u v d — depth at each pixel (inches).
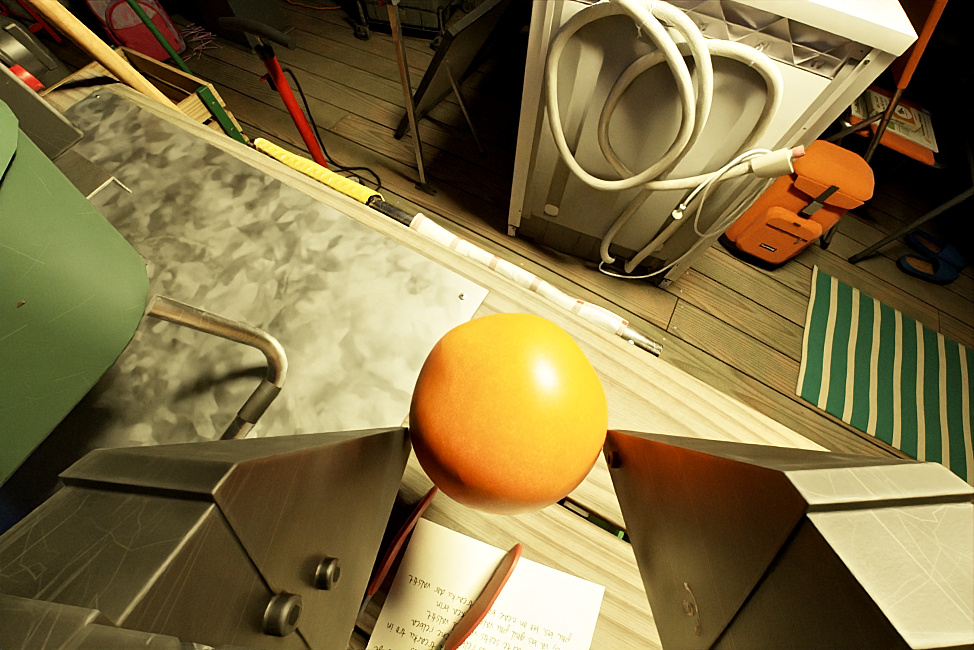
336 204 12.19
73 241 4.71
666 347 45.04
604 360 10.30
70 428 8.56
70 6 75.14
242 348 9.82
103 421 8.70
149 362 9.47
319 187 12.49
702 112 23.60
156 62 35.62
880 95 42.59
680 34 21.65
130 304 6.05
